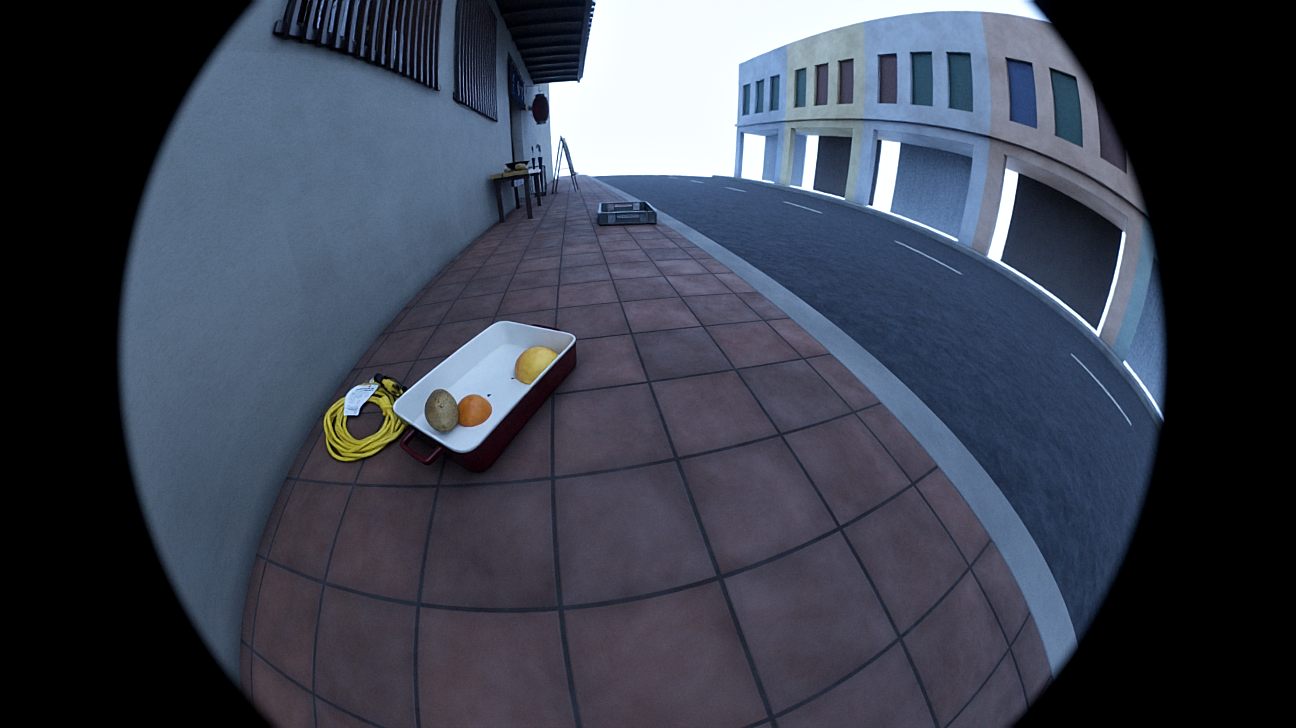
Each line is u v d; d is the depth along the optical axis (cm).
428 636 21.7
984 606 15.8
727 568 32.7
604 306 93.6
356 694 10.0
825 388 61.4
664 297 99.2
